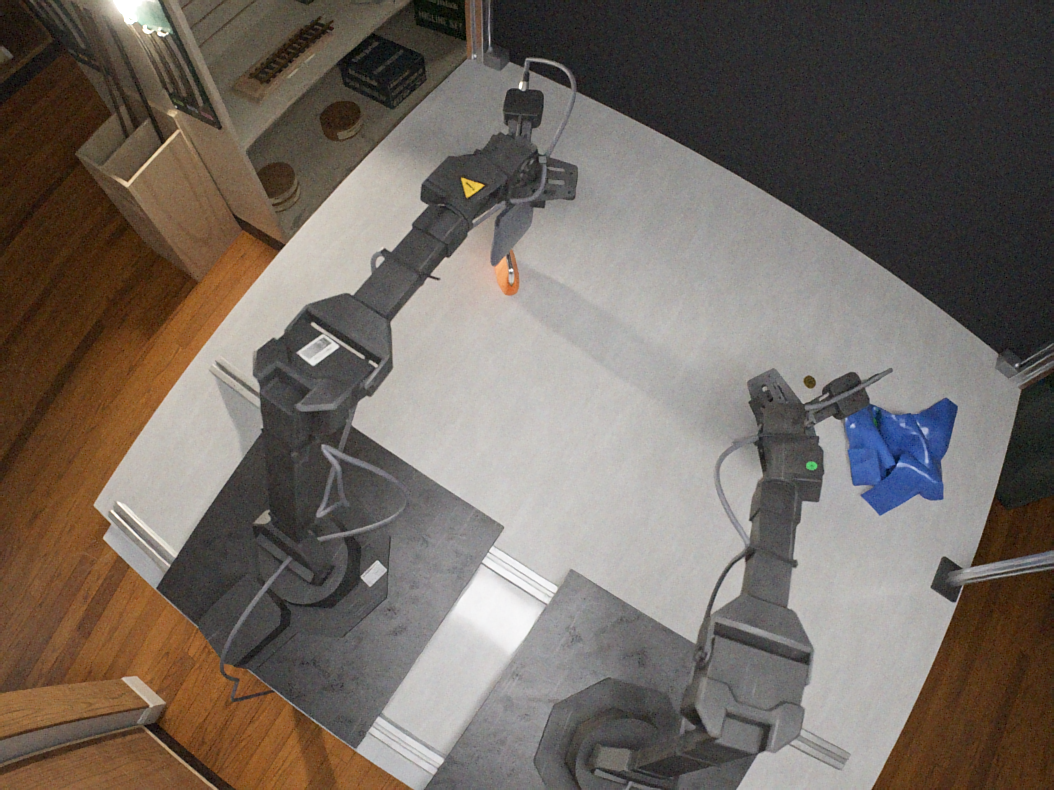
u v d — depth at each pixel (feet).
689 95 3.567
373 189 3.759
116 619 5.485
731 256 3.720
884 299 3.697
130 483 3.148
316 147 6.773
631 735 2.546
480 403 3.375
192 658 5.440
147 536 2.972
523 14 3.673
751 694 1.594
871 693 2.973
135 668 5.353
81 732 4.060
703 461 3.331
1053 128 2.260
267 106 5.107
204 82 4.151
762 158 3.662
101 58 4.728
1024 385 3.506
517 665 2.873
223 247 6.700
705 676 1.606
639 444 3.345
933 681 5.625
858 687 2.984
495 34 3.962
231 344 3.418
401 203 3.733
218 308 6.548
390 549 3.011
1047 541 6.123
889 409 3.471
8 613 5.388
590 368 3.460
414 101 7.021
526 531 3.185
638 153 3.925
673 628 3.065
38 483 5.842
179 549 3.060
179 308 6.533
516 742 2.761
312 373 1.871
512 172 2.237
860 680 2.996
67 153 7.221
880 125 2.918
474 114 3.971
